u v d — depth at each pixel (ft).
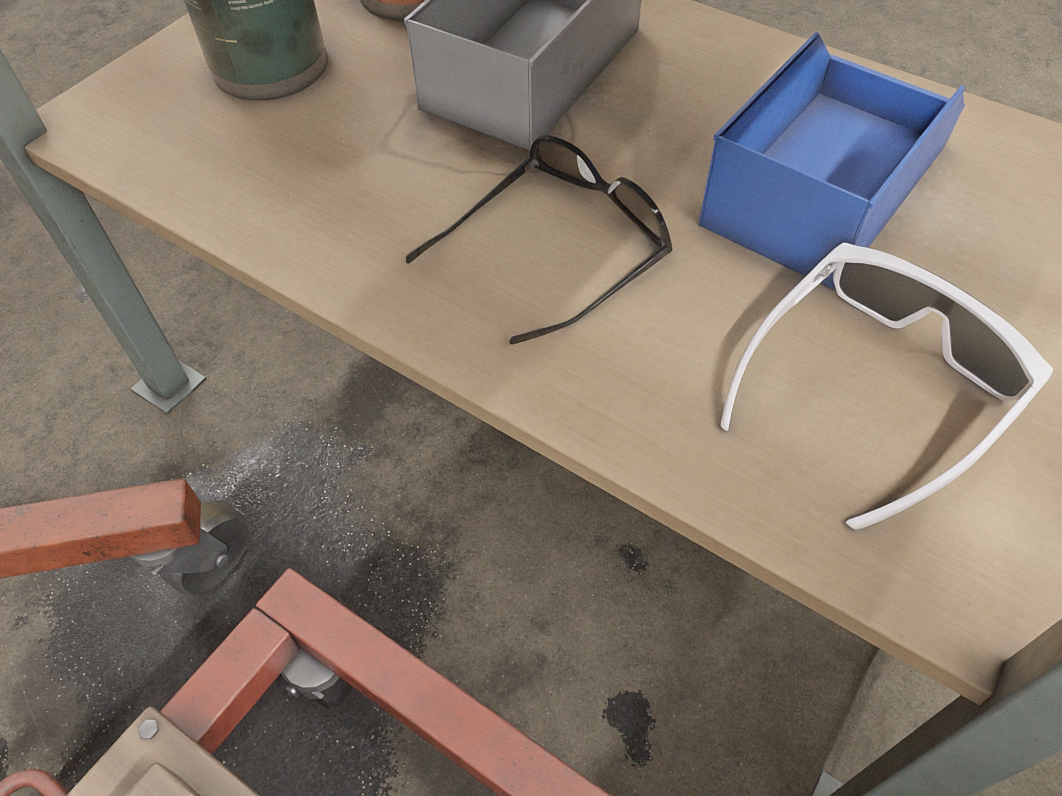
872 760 2.479
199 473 3.064
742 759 2.487
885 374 1.840
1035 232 2.069
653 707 2.574
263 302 3.517
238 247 2.094
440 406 3.207
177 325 3.456
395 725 2.559
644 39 2.548
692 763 2.483
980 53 4.368
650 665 2.645
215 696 2.132
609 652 2.670
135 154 2.296
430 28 2.146
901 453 1.729
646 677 2.624
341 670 2.168
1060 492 1.673
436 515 2.950
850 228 1.835
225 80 2.391
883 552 1.609
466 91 2.237
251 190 2.208
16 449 3.137
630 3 2.438
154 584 2.828
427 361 1.885
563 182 2.203
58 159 2.290
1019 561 1.594
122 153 2.300
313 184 2.217
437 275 2.029
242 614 2.764
